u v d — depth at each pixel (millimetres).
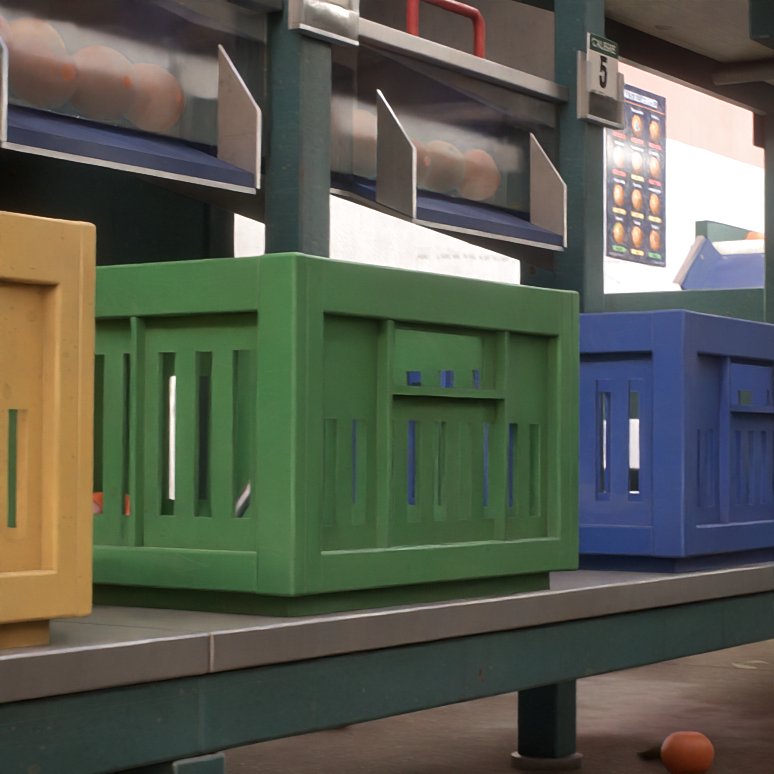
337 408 1077
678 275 5627
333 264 1062
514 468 1231
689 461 1435
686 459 1430
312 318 1045
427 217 1590
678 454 1429
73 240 894
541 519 1253
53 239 882
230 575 1053
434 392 1141
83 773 889
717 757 2269
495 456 1208
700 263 5687
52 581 879
